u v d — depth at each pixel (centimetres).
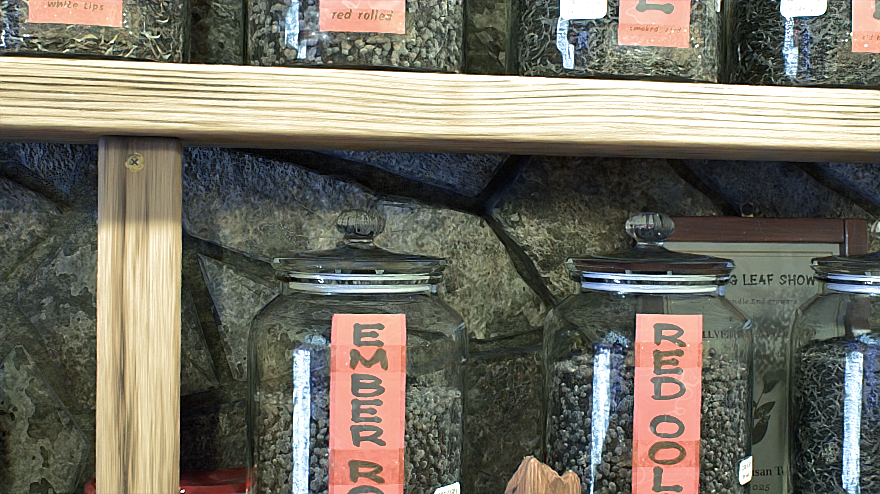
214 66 86.1
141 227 90.9
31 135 93.8
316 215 116.8
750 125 94.7
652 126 93.0
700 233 123.4
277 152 118.5
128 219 90.6
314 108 87.5
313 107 87.5
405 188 121.5
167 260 91.4
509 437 122.6
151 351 91.4
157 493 91.9
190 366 115.2
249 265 118.3
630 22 98.0
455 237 120.1
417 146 102.4
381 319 95.9
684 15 99.1
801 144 95.7
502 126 90.5
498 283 121.2
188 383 115.4
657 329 101.1
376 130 88.5
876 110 97.0
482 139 90.4
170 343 91.7
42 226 113.2
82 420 115.8
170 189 91.2
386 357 95.9
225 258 117.9
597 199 122.6
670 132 93.3
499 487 122.9
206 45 114.5
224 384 118.3
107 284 90.5
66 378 113.5
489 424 122.1
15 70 83.1
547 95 91.2
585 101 91.8
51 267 113.3
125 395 91.1
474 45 121.9
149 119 85.1
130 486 91.4
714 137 94.1
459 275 120.2
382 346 95.7
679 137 93.5
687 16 99.3
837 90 96.4
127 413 91.2
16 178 113.0
